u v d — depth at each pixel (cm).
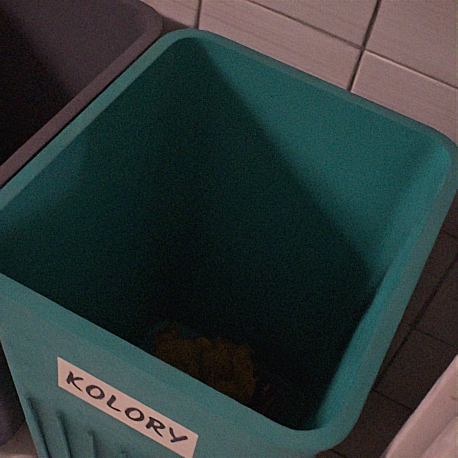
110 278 73.2
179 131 71.5
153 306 90.8
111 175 63.0
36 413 61.6
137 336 90.1
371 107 61.1
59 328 46.6
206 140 71.8
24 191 50.8
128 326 85.2
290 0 61.2
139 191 70.5
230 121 68.8
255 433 41.7
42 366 53.0
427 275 75.2
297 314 82.6
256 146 69.3
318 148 66.1
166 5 67.7
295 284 79.5
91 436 57.4
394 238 67.8
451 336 79.7
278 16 62.8
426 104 61.8
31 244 55.0
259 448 44.9
